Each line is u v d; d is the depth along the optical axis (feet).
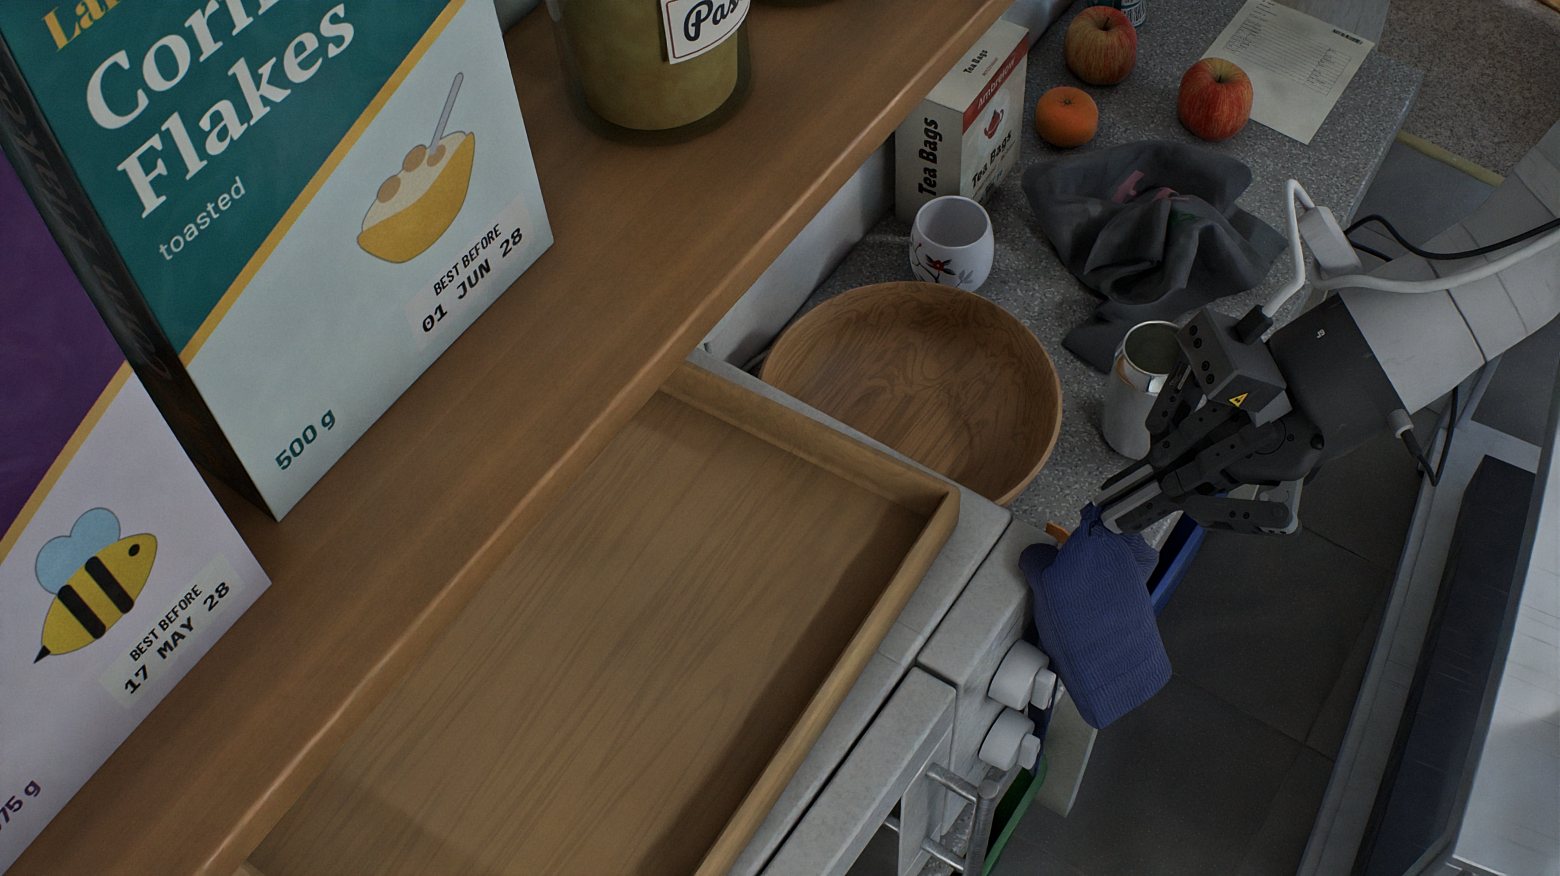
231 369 1.788
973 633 2.658
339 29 1.666
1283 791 6.359
